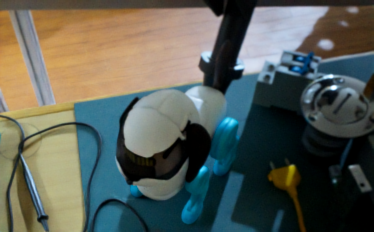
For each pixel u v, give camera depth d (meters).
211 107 0.520
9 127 0.692
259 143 0.626
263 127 0.636
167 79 1.863
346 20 1.884
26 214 0.625
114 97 0.690
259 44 1.884
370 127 0.524
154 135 0.431
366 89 0.546
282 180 0.586
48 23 2.082
